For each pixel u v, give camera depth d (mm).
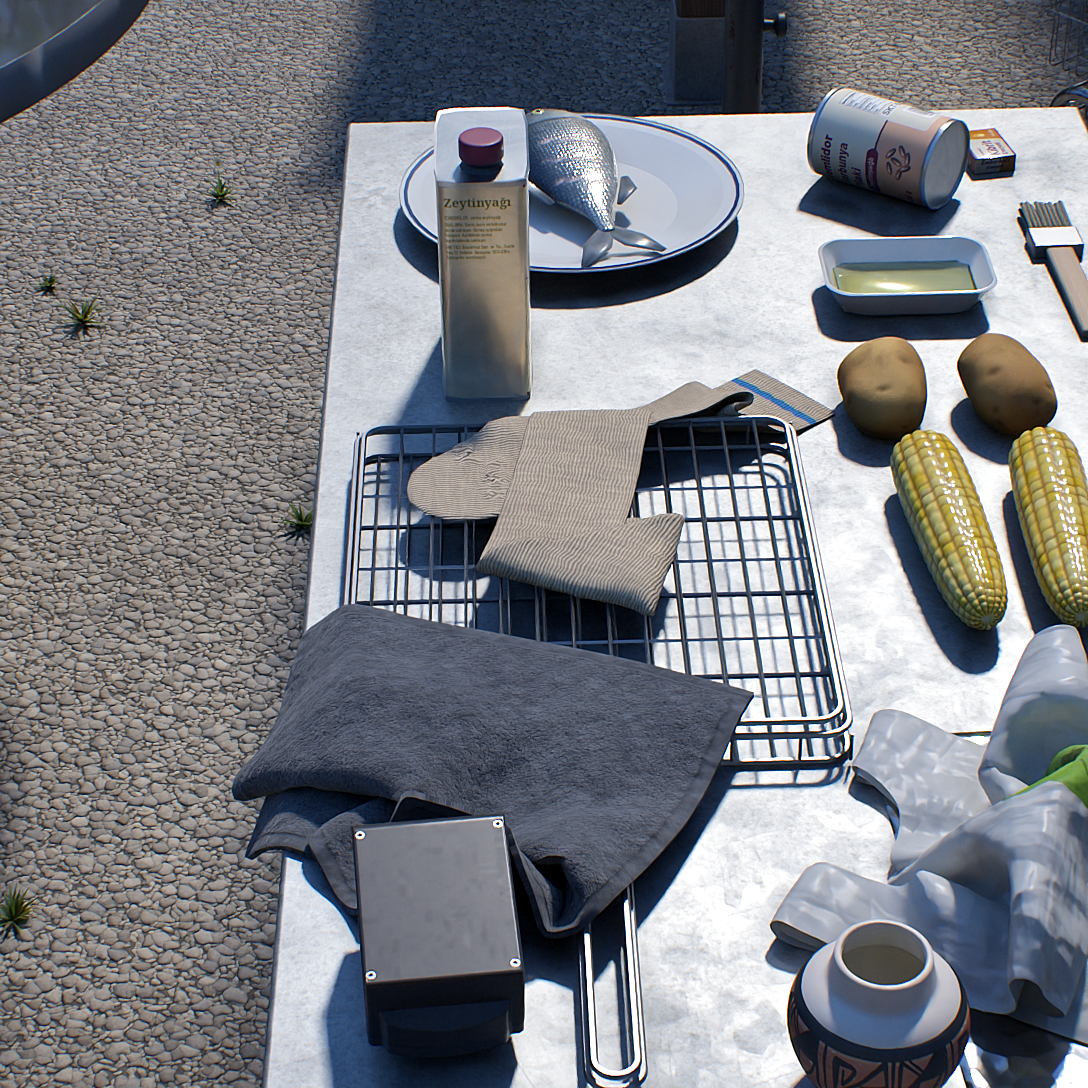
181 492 3058
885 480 1723
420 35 4161
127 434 3168
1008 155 2091
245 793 1480
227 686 2745
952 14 4201
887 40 4118
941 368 1842
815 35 4139
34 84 2320
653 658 1557
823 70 4027
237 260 3537
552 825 1389
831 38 4128
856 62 4050
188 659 2786
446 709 1456
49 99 3979
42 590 2896
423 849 1310
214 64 4079
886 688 1536
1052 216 2011
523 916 1377
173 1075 2280
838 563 1644
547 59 4076
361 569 1598
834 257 1946
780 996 1324
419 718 1450
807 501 1660
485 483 1668
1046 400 1745
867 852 1415
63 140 3858
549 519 1631
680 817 1405
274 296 3451
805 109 3910
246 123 3898
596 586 1555
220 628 2832
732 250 1994
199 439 3156
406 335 1893
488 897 1288
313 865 1413
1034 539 1604
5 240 3595
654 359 1859
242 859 2516
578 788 1420
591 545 1578
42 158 3808
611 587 1552
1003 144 2108
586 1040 1281
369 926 1275
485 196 1719
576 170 2026
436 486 1665
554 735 1451
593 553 1573
